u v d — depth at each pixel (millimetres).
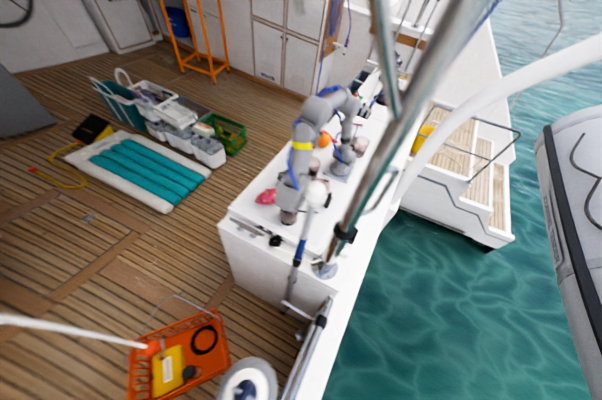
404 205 3344
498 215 3224
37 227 1735
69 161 2036
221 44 3139
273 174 1195
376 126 1577
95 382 1313
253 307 1610
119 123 2437
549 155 1483
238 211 1039
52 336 1403
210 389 1343
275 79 3126
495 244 3122
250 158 2428
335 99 710
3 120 2064
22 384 1295
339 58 3119
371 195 571
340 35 2944
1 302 1473
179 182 2027
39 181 1941
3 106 2032
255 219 1027
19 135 2168
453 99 3647
